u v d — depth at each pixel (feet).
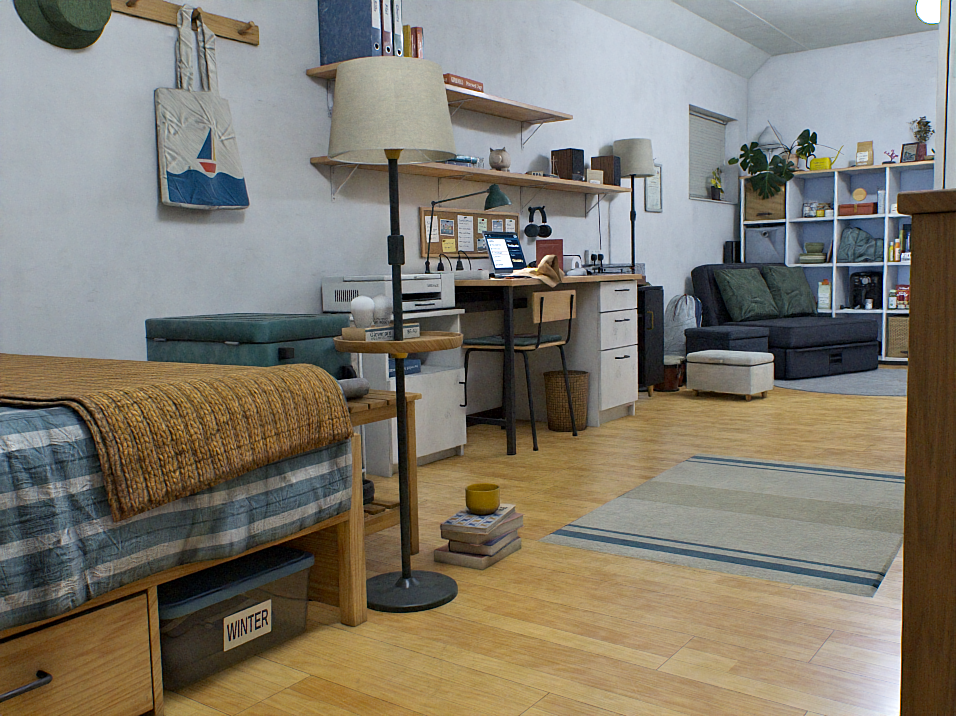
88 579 4.697
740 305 20.411
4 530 4.356
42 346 8.874
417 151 7.251
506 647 6.103
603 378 14.291
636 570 7.578
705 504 9.539
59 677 4.705
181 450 5.067
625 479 10.796
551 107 16.356
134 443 4.864
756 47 23.017
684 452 12.264
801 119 23.751
